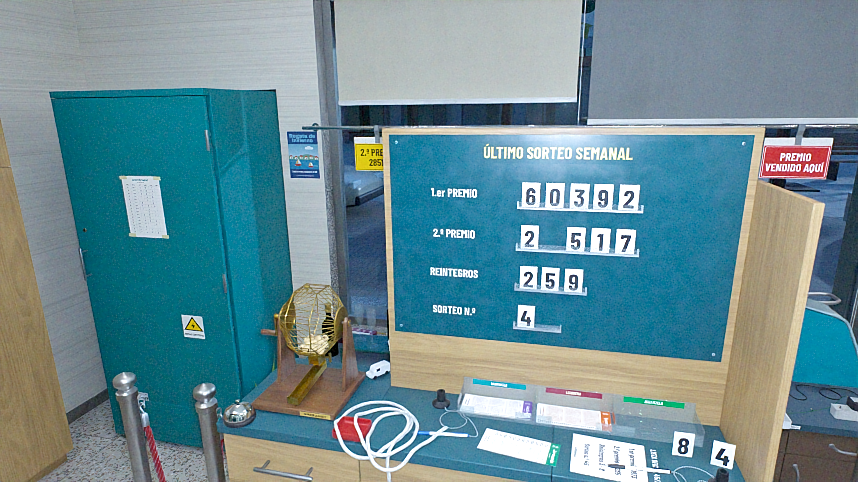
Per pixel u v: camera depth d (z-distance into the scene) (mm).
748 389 1154
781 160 2167
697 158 1180
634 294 1294
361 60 2688
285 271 2973
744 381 1180
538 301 1361
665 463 1198
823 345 1017
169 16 2806
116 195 2466
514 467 1191
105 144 2407
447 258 1393
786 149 2153
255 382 2729
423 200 1368
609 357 1356
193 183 2343
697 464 1193
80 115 2400
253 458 1401
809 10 2171
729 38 2264
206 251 2421
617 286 1300
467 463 1212
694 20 2281
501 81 2543
